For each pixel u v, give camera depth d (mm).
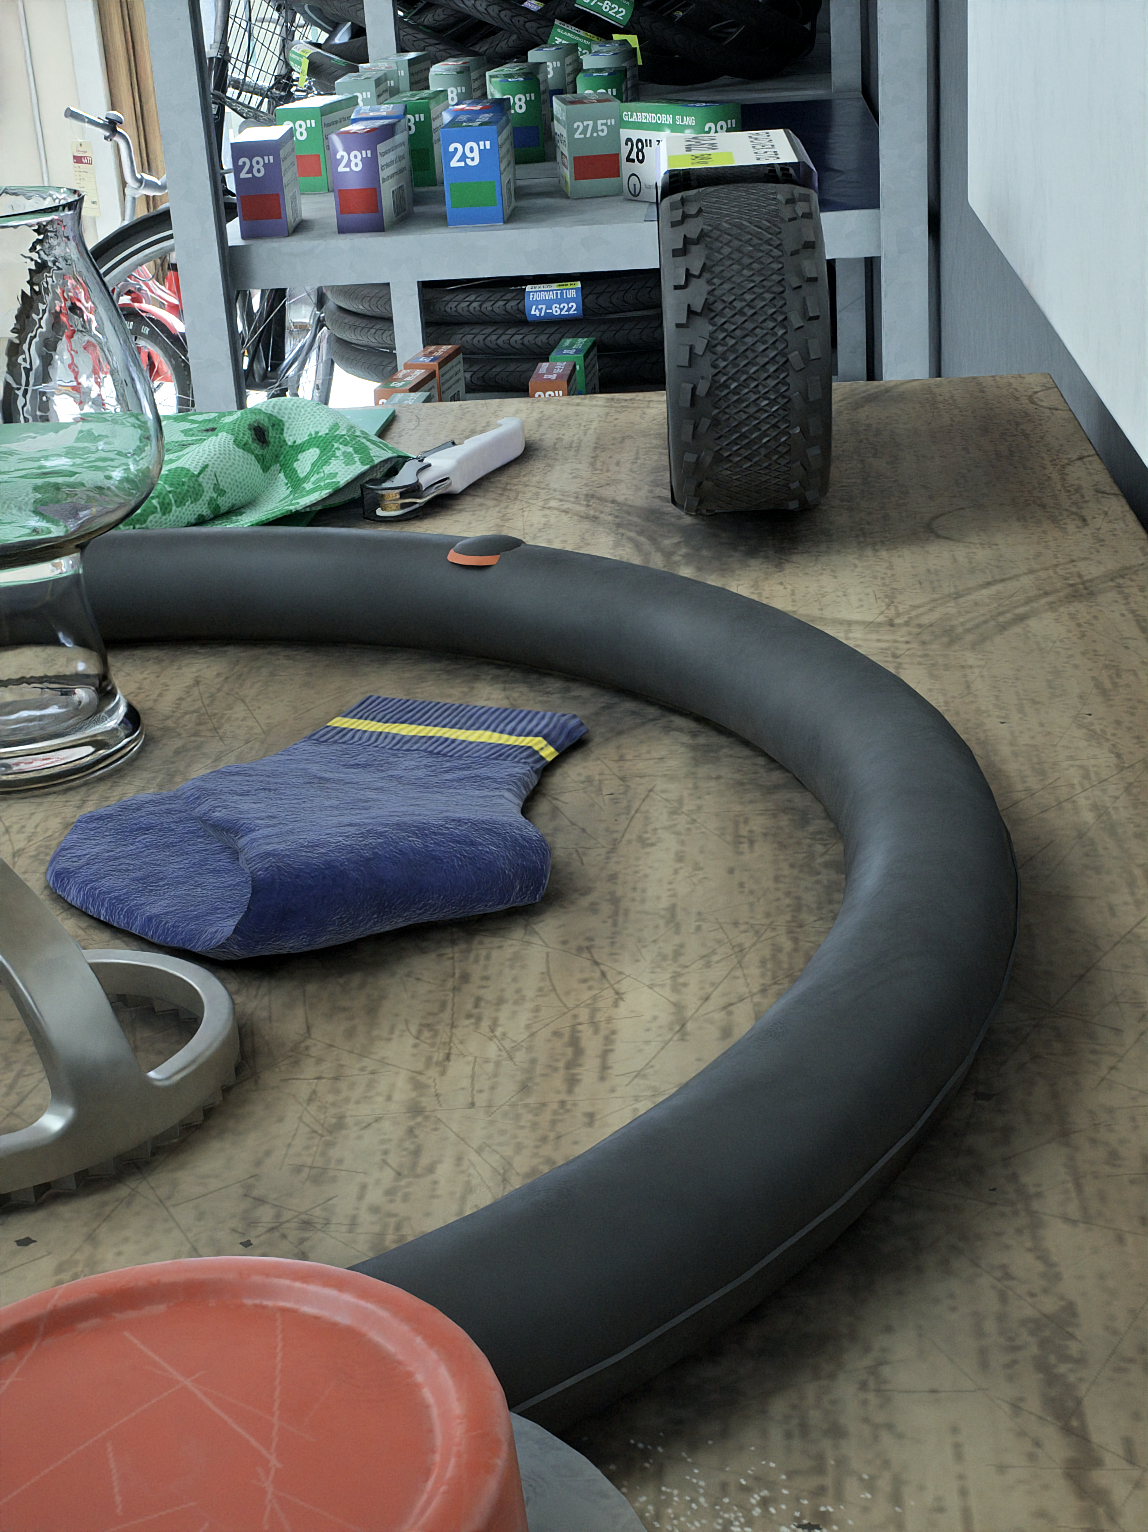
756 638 557
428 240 1824
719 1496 311
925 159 1737
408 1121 411
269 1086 426
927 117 1850
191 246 1798
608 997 451
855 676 520
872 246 1803
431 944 479
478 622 634
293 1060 435
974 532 743
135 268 3689
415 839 478
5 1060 443
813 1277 357
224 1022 425
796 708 526
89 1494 166
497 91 2213
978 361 1490
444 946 478
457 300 2871
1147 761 549
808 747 515
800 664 536
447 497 830
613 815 539
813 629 554
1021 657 625
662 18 2800
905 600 680
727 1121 339
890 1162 361
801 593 693
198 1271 190
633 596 599
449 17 2848
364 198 1846
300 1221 382
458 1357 176
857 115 2456
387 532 664
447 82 2347
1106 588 679
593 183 1967
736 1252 329
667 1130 338
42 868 531
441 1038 440
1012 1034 427
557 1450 197
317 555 660
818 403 699
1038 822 519
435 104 2110
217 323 1819
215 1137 410
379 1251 372
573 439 904
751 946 468
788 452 708
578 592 612
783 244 697
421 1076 426
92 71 5948
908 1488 310
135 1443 171
